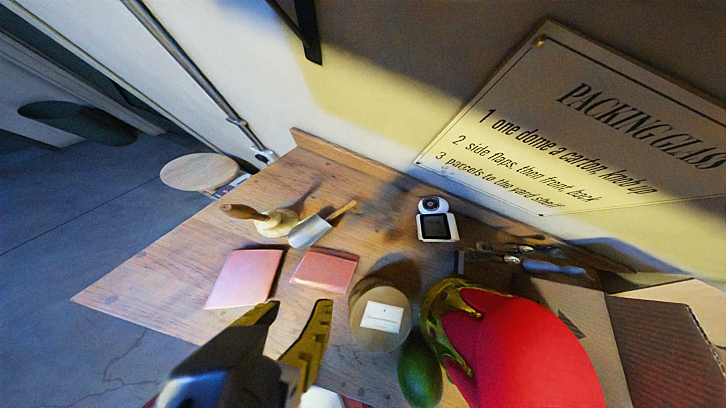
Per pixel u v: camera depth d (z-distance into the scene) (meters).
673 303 0.176
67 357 0.614
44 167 0.896
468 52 0.144
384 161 0.363
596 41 0.112
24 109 0.797
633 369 0.185
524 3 0.111
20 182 0.839
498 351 0.175
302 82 0.242
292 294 0.259
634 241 0.304
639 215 0.243
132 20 0.250
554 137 0.181
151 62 0.336
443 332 0.225
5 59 0.718
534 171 0.234
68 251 0.756
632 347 0.193
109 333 0.666
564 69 0.130
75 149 0.979
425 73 0.172
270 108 0.334
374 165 0.365
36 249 0.734
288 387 0.070
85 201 0.864
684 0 0.091
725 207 0.187
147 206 0.921
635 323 0.199
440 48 0.149
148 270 0.232
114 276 0.221
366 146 0.335
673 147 0.151
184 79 0.350
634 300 0.208
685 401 0.148
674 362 0.161
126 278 0.223
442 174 0.322
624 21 0.104
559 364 0.184
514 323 0.195
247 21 0.189
